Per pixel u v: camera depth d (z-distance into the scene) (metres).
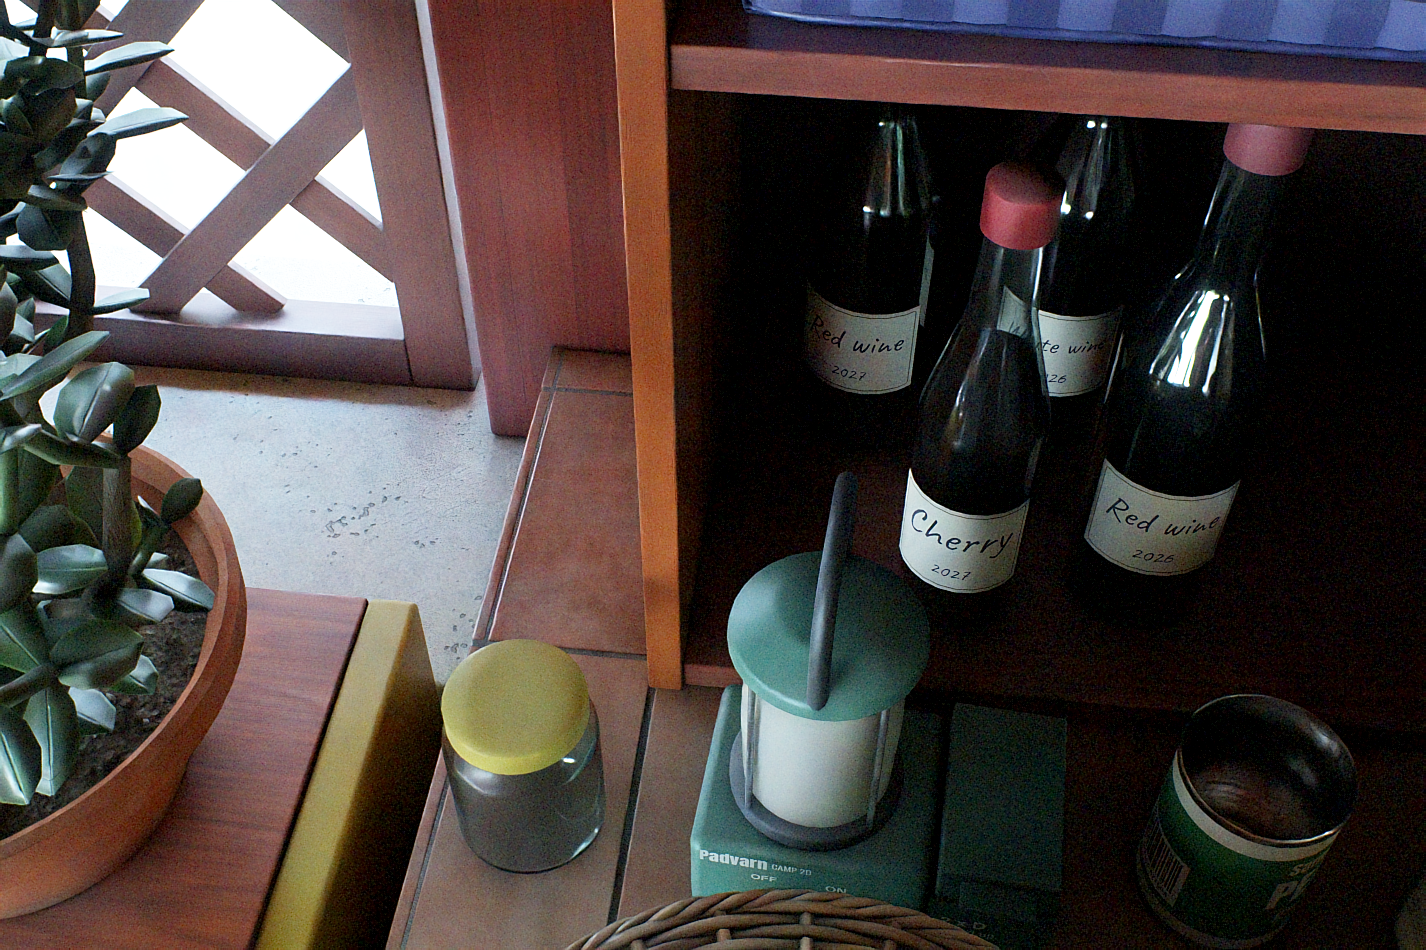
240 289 1.057
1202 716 0.666
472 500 1.007
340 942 0.742
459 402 1.072
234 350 1.075
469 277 0.947
